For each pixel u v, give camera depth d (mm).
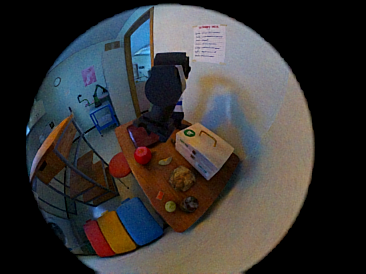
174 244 200
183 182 332
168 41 320
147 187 348
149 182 364
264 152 199
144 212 473
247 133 357
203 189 339
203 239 136
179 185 330
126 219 421
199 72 383
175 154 467
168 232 429
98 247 179
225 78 296
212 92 409
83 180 525
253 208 93
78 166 614
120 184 992
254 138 329
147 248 269
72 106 1093
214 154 317
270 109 186
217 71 301
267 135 229
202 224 236
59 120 908
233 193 252
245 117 328
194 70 396
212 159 302
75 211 526
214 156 311
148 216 457
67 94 780
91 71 933
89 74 951
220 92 371
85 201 550
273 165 109
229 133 461
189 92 539
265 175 127
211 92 414
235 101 331
